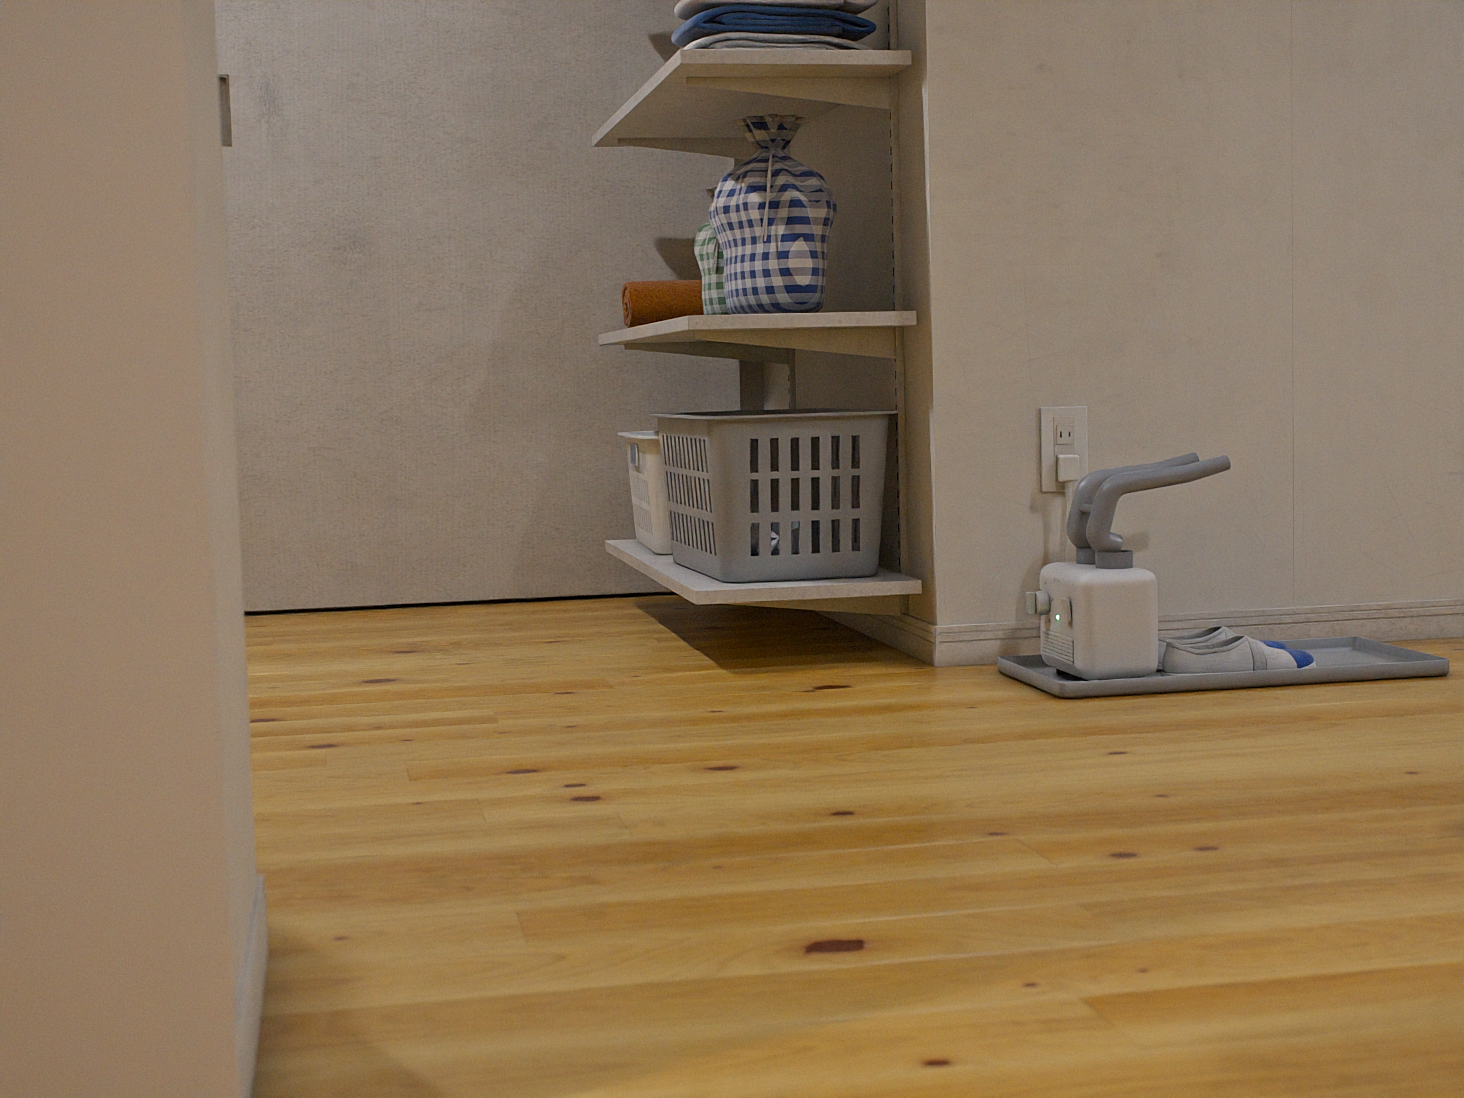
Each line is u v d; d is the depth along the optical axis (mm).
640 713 2461
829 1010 1288
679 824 1839
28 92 971
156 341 992
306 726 2431
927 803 1900
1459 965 1347
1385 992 1294
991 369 2773
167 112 985
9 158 972
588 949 1441
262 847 1792
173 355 994
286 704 2605
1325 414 2878
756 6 2779
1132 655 2531
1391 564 2917
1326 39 2835
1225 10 2801
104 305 986
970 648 2792
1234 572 2869
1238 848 1689
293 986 1371
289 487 3645
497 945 1458
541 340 3715
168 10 981
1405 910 1485
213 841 1016
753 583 2821
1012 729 2281
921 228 2781
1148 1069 1163
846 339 2880
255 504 3635
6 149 971
